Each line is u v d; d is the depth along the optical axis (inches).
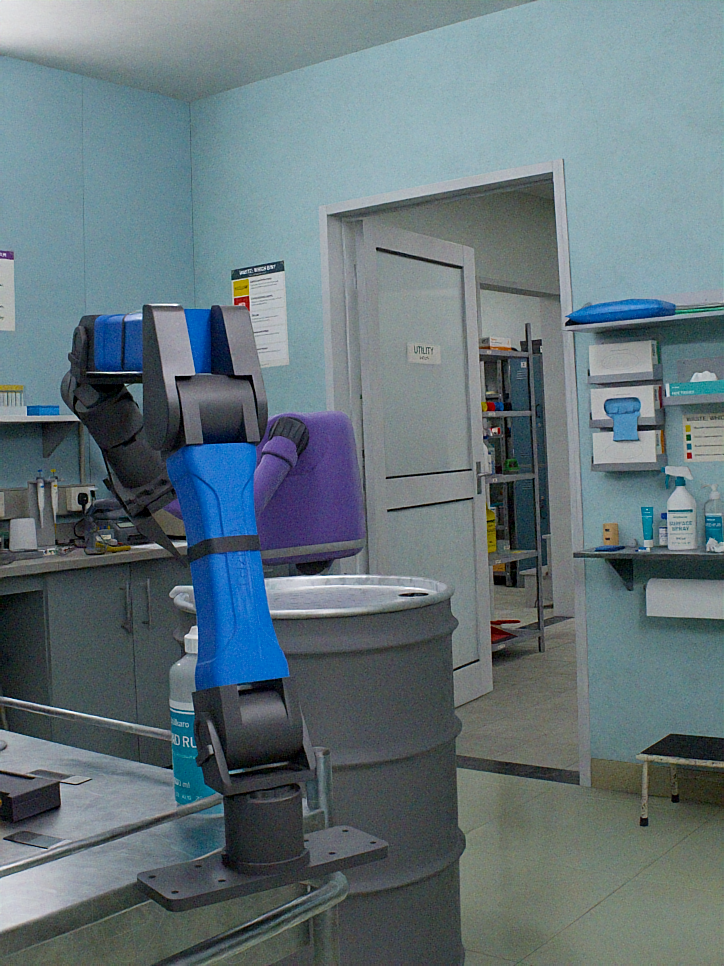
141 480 49.13
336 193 181.77
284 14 162.30
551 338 303.64
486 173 164.49
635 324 142.78
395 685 94.33
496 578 386.79
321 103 184.05
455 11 163.55
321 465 141.04
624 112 151.60
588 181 154.82
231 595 36.84
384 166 176.08
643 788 135.39
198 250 200.45
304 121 186.17
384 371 190.46
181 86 193.50
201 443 37.86
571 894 115.22
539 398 357.74
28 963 32.75
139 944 36.08
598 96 154.00
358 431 184.99
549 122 158.62
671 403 141.86
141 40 169.92
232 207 195.64
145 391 39.58
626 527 150.40
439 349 206.71
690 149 145.78
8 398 162.91
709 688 142.50
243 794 35.06
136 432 48.46
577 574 154.30
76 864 36.85
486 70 165.07
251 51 177.55
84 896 34.01
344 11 162.11
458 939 99.39
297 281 186.36
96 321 46.05
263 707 36.11
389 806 93.23
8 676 149.27
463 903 114.79
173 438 38.09
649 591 142.87
